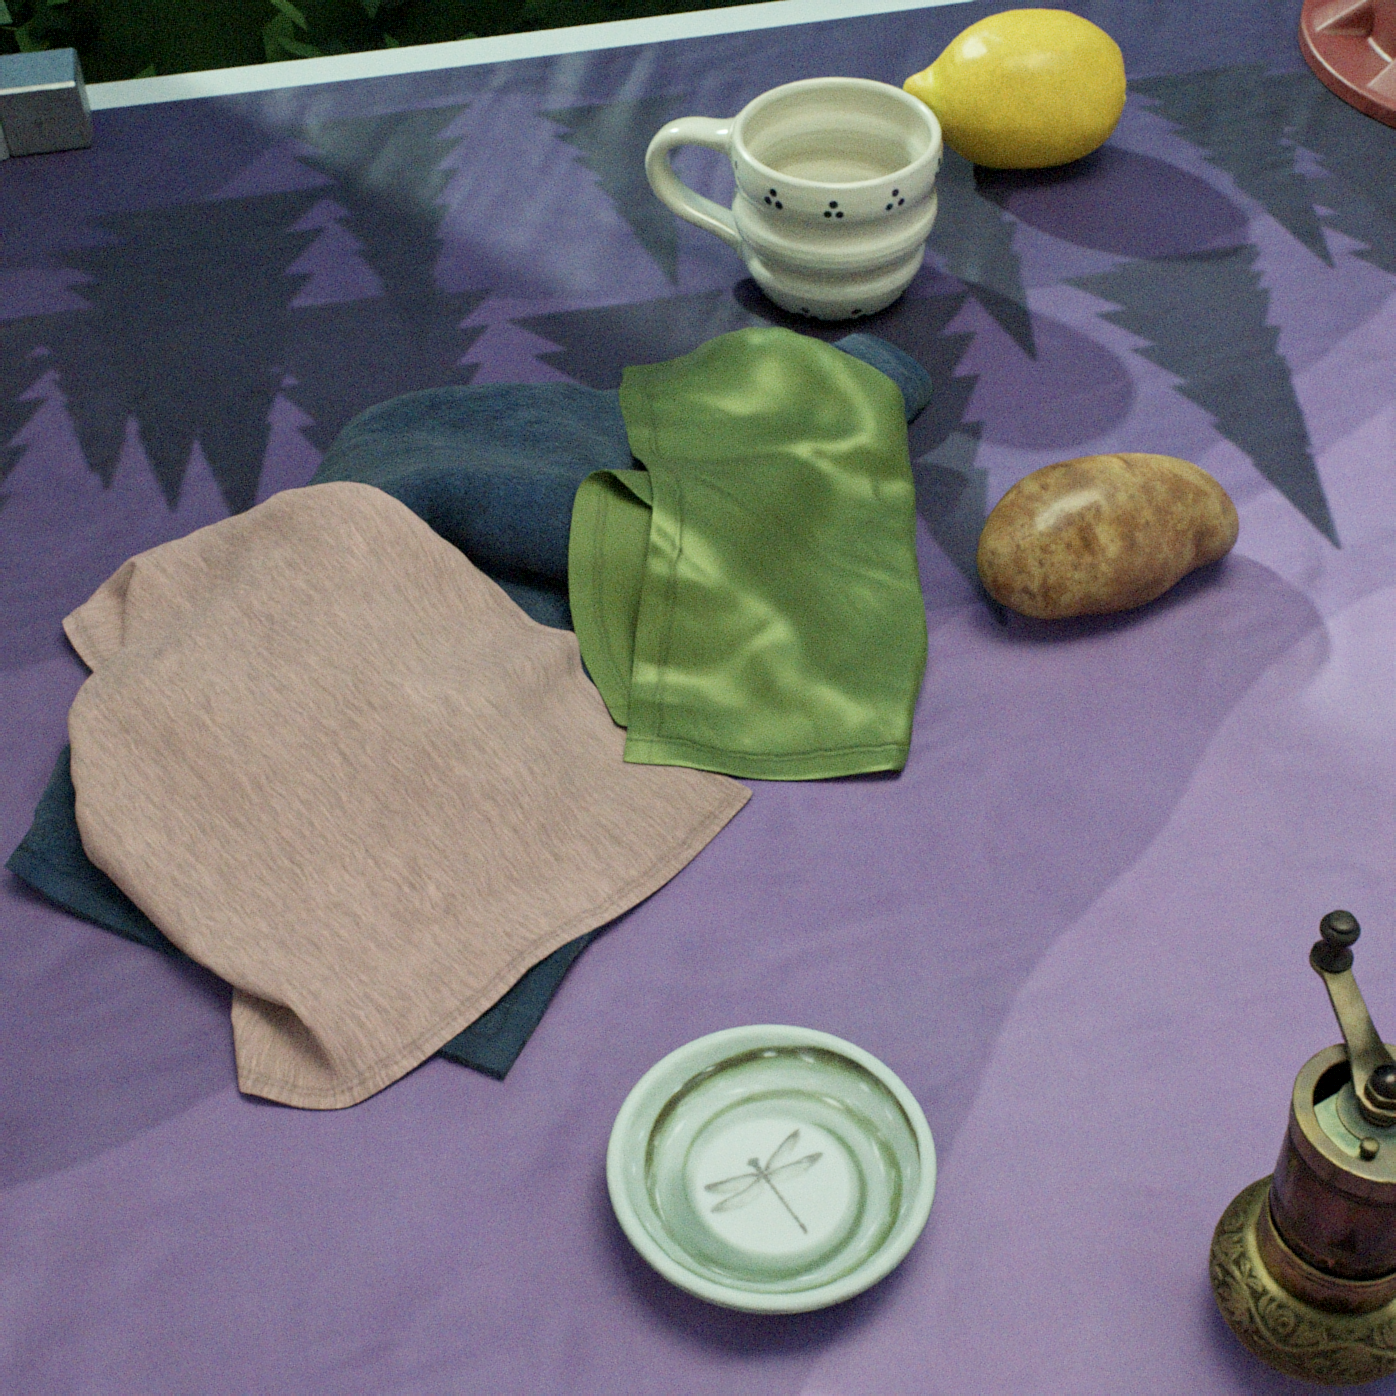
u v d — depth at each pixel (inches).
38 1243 25.81
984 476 35.21
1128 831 29.84
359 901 28.56
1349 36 43.78
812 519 33.69
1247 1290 23.44
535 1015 27.68
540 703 30.61
